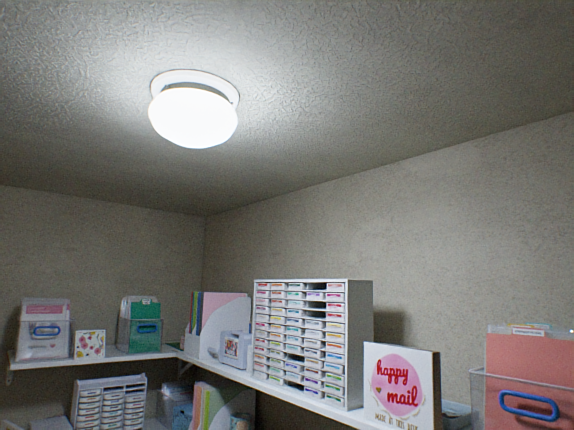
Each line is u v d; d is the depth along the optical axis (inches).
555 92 30.78
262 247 69.87
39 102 34.97
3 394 61.82
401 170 47.91
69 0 22.15
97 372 71.23
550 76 28.55
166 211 84.30
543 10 21.91
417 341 42.82
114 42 26.02
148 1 22.15
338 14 22.88
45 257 68.32
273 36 25.09
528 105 33.07
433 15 22.67
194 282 86.34
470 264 39.32
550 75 28.42
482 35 24.28
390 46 25.75
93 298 72.54
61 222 70.73
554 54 25.91
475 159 40.46
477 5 21.73
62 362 56.18
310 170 53.26
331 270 55.17
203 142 32.33
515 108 33.70
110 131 41.38
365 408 35.11
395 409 32.59
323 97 32.97
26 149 47.57
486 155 39.57
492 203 38.41
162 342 78.98
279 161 49.87
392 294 46.38
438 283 41.84
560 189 33.78
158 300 80.55
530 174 35.93
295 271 61.52
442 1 21.53
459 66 27.74
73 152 48.30
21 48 26.84
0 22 24.14
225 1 22.05
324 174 54.91
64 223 71.03
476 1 21.43
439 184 43.45
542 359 25.44
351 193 54.18
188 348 65.36
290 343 44.96
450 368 39.38
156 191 67.37
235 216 79.26
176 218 85.59
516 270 35.74
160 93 30.04
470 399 37.32
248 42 25.77
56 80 31.08
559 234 33.36
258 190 64.84
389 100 33.11
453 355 39.34
